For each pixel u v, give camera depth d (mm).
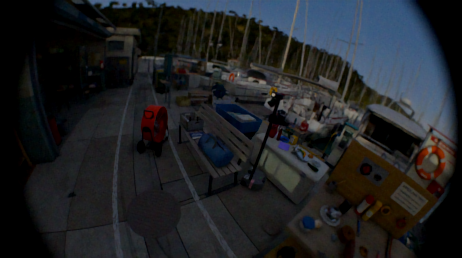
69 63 2946
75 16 1072
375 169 748
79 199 967
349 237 566
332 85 7154
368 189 788
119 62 4572
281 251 926
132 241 906
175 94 5585
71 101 2937
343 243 571
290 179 1824
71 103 2823
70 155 1391
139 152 2061
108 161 1654
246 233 1322
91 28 1937
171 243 1038
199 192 1715
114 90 4701
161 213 1294
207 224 1337
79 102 3025
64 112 2291
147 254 859
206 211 1485
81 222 780
